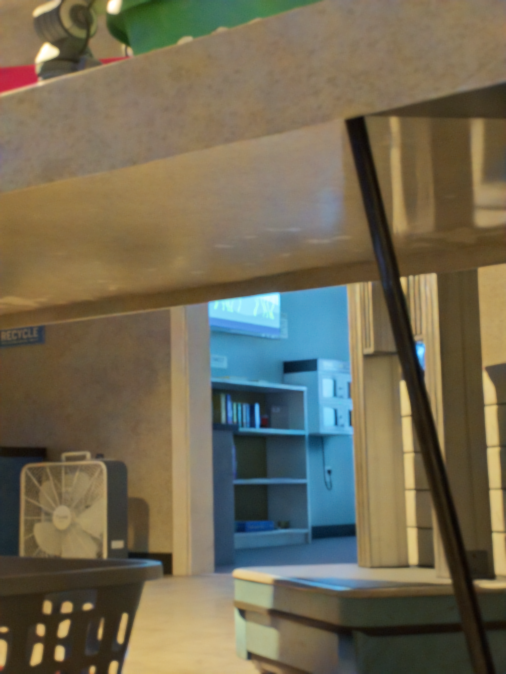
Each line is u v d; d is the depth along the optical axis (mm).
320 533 8317
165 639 2859
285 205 1547
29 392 5620
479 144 1292
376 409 2268
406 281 2425
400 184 1453
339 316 8834
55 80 1334
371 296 2254
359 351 2283
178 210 1564
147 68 1253
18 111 1357
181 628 3077
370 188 1111
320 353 8577
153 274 2023
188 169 1367
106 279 2063
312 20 1138
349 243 1795
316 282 2004
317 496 8346
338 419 8141
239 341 7825
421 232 1728
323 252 1860
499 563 2015
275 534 7409
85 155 1273
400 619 1791
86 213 1574
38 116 1335
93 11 1649
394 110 1153
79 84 1309
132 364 5271
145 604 3742
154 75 1244
